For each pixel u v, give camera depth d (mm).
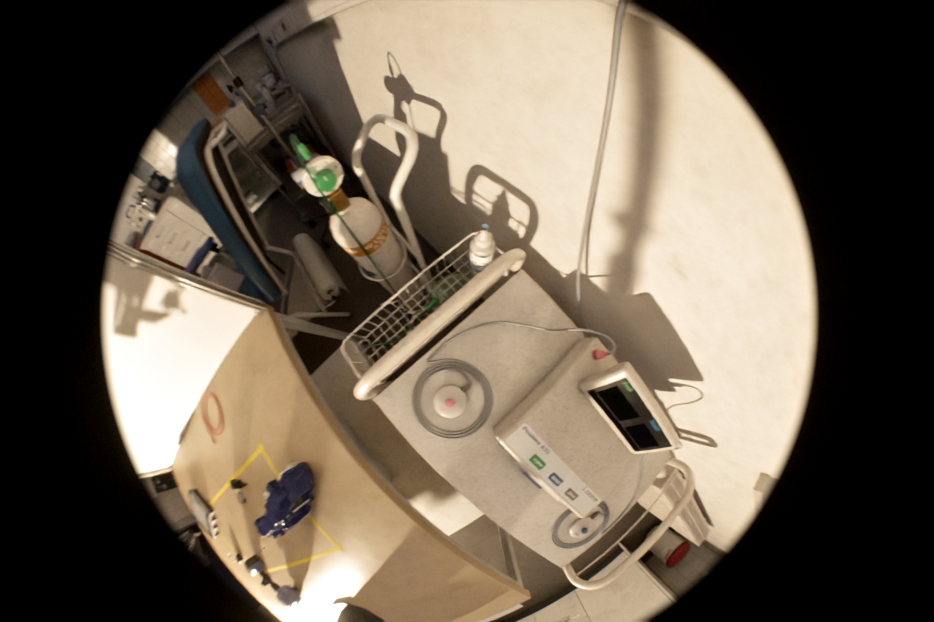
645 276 276
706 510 331
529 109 225
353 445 451
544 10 78
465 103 292
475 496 374
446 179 574
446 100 312
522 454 326
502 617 684
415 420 416
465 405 410
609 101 105
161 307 197
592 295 433
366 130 363
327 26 213
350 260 1350
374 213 464
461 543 927
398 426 413
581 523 329
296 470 328
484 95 252
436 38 184
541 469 318
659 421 241
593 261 364
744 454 161
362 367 972
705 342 218
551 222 387
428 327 327
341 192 369
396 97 393
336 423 461
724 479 228
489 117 288
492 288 965
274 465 387
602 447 320
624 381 268
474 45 171
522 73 178
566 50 114
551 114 208
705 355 227
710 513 305
